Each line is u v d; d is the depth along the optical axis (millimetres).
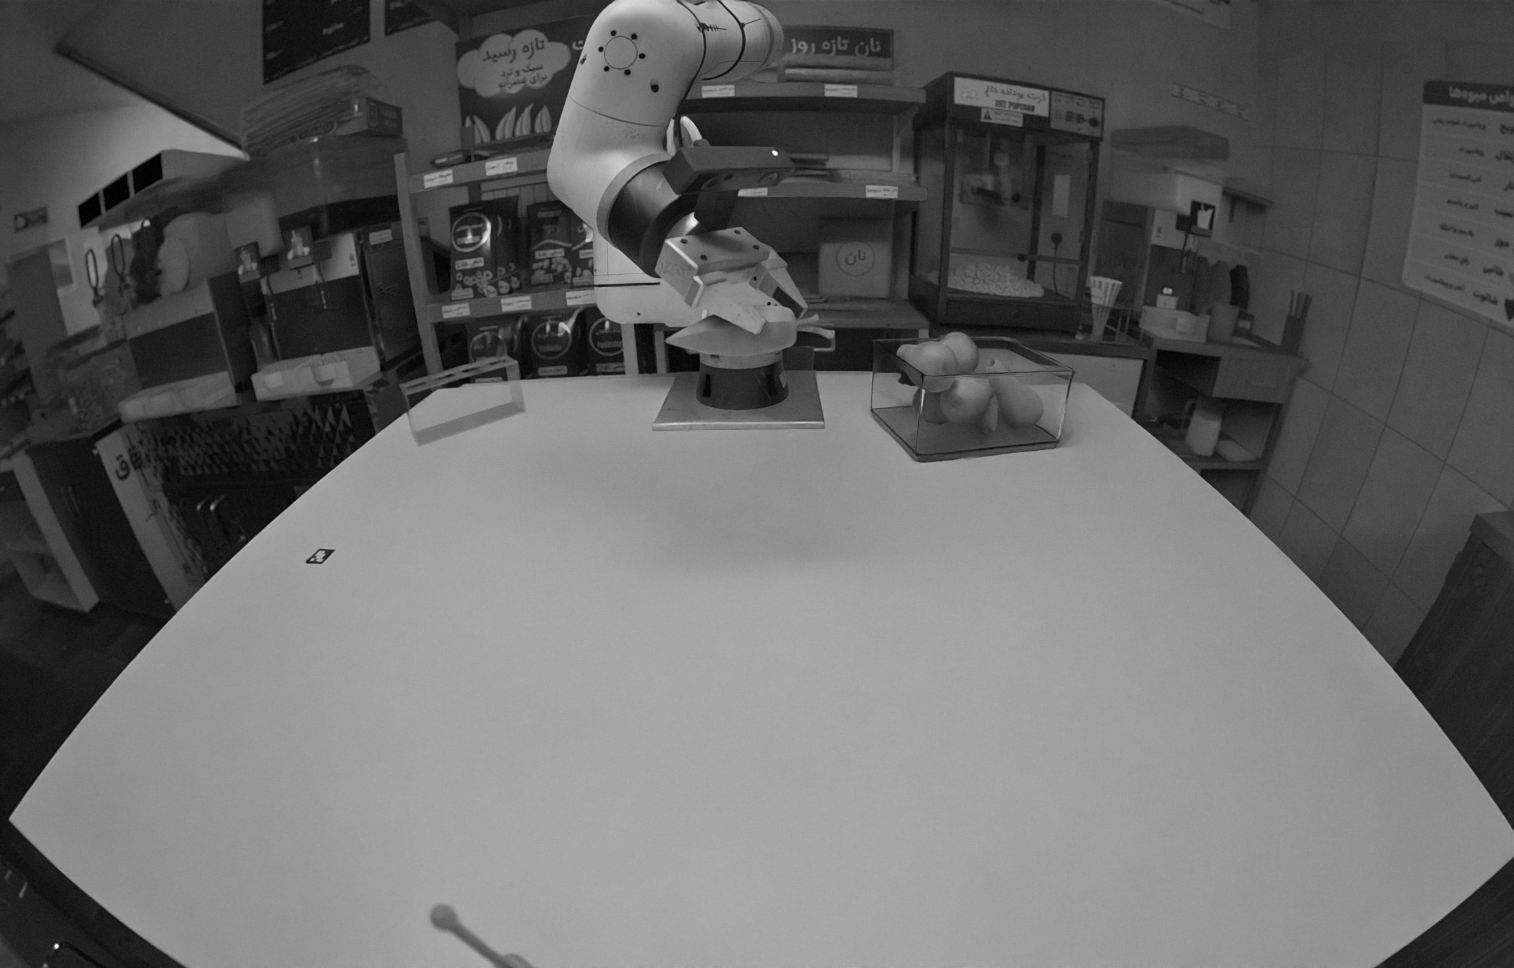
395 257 1458
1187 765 338
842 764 373
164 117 2397
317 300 1200
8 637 1197
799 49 1424
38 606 1433
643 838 321
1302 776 304
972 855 305
